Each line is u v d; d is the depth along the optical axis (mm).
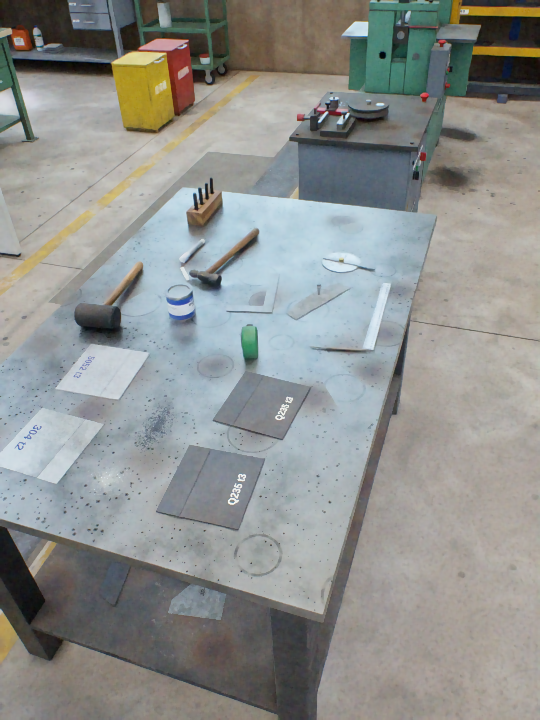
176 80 5409
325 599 1046
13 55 6816
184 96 5599
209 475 1260
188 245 2007
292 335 1614
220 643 1634
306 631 1188
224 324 1664
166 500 1216
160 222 2140
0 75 4798
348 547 1840
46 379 1519
